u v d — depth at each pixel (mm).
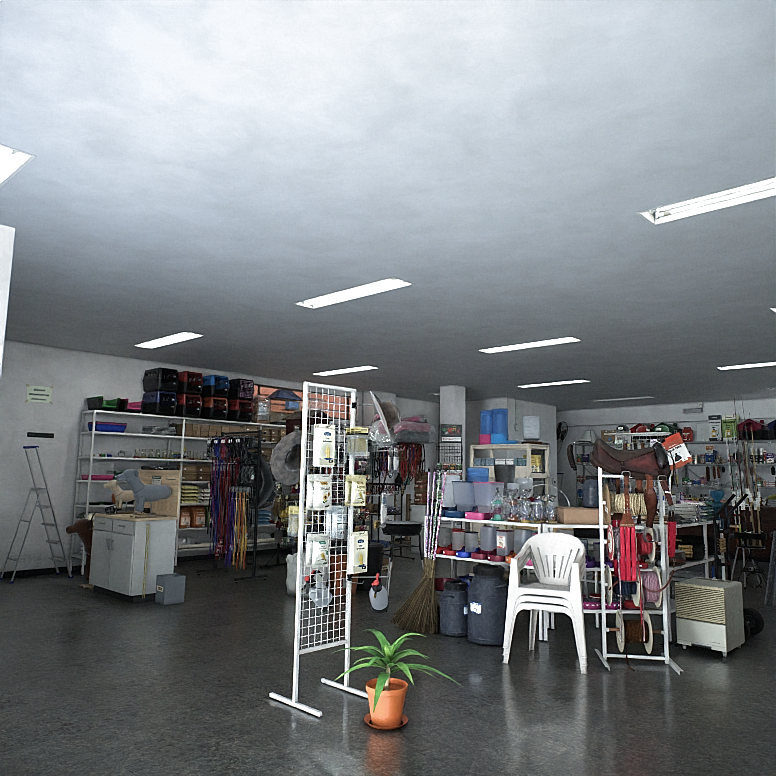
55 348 8713
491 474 10396
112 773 2923
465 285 5582
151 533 6840
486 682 4308
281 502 9486
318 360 9414
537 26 2360
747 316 6463
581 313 6461
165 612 6263
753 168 3402
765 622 6291
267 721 3566
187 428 9596
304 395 4025
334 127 3072
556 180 3580
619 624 4894
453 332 7419
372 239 4528
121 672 4383
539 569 5190
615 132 3073
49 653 4804
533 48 2481
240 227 4349
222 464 8660
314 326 7241
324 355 9007
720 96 2770
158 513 7327
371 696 3523
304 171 3526
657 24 2338
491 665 4698
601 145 3195
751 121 2958
